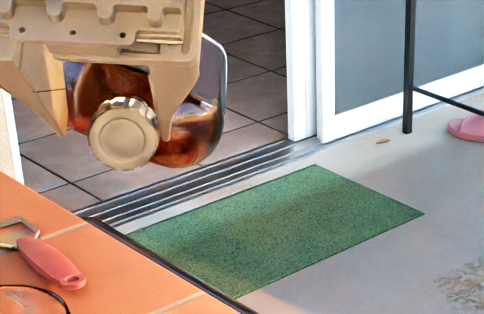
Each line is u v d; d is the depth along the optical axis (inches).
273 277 104.38
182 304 32.45
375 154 129.69
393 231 113.37
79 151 128.00
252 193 119.53
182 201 117.74
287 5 124.18
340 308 100.35
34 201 37.84
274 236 111.33
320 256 108.09
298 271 105.85
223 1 179.48
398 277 105.40
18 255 34.65
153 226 112.44
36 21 18.53
